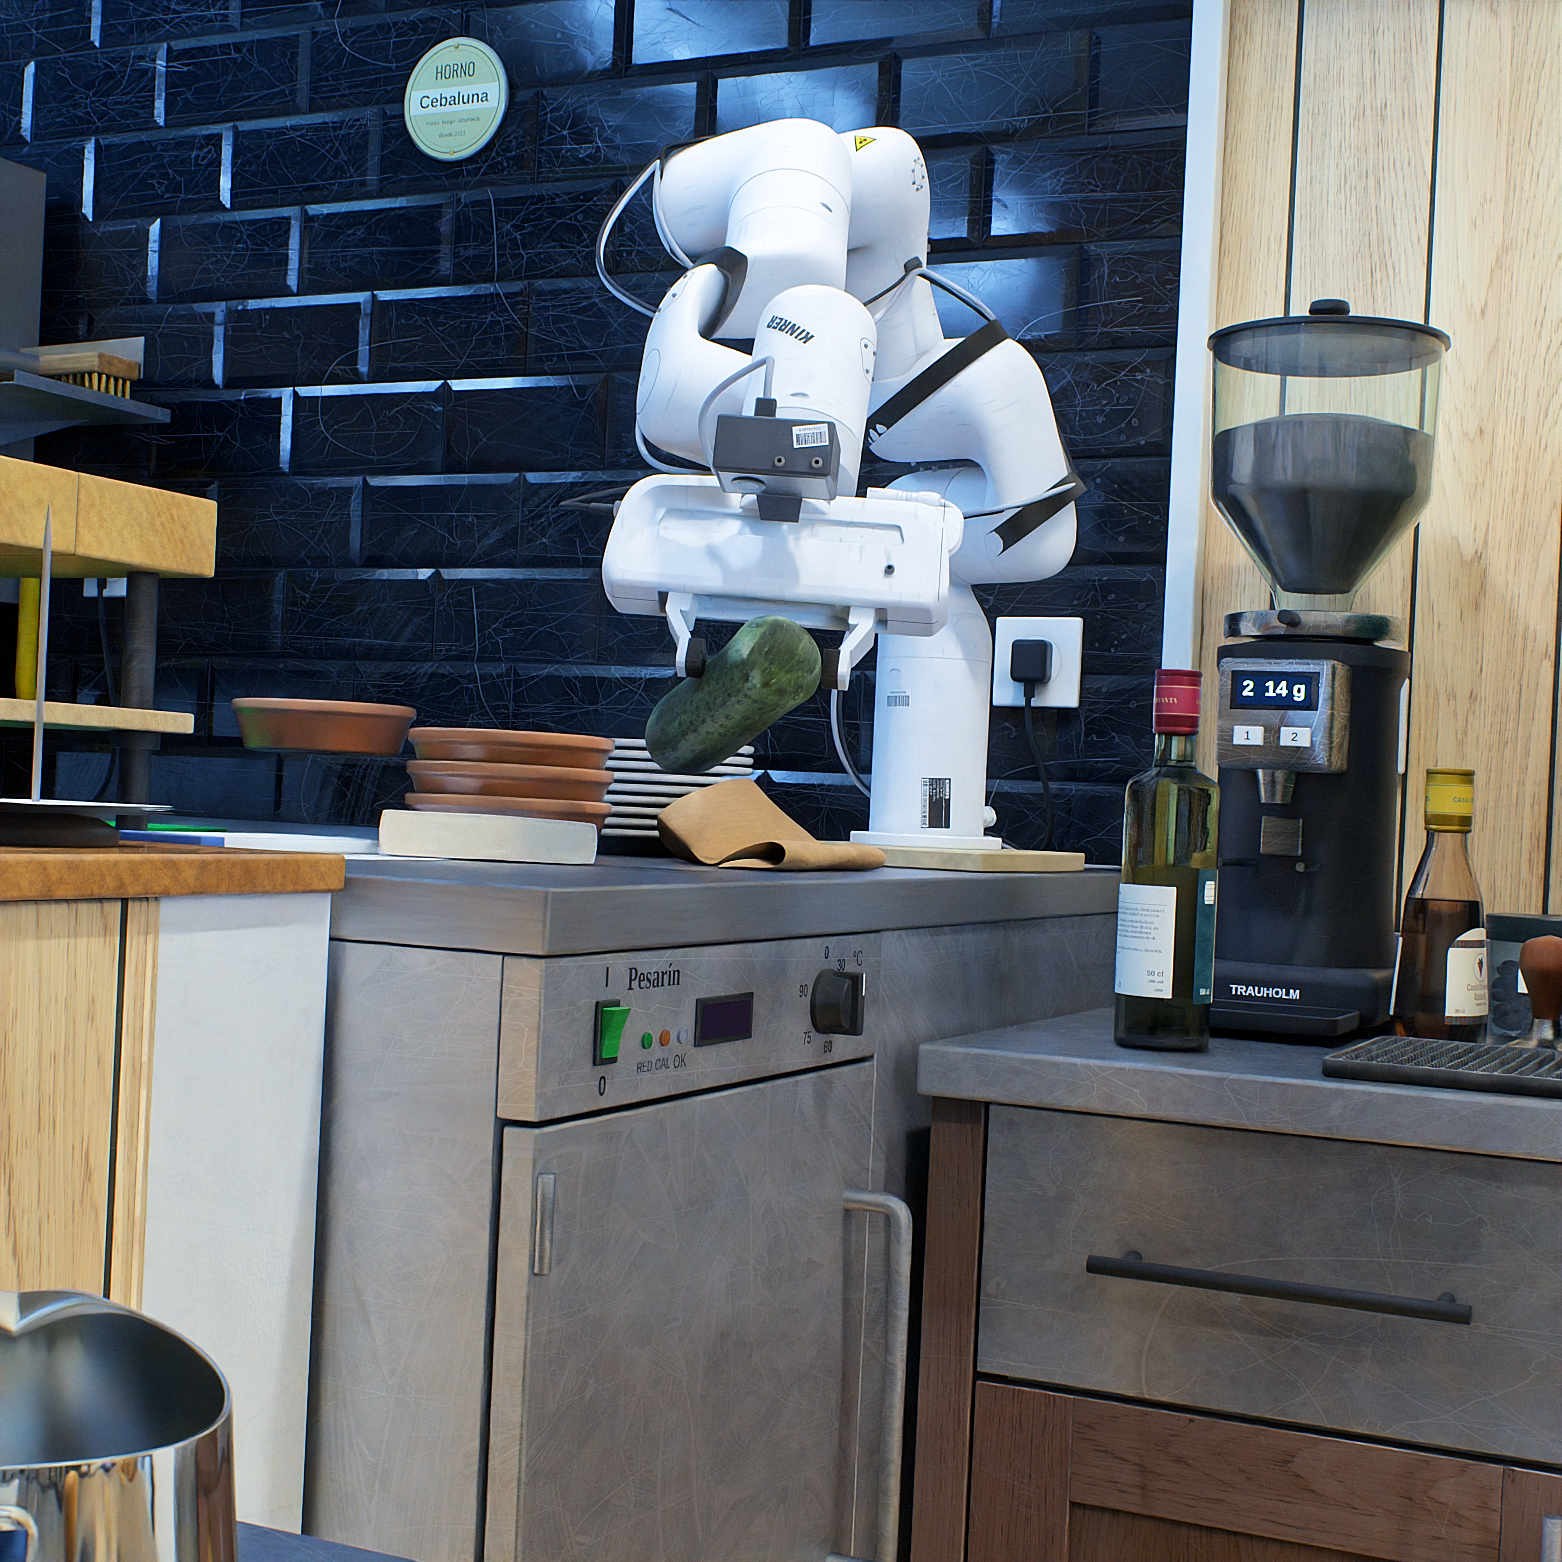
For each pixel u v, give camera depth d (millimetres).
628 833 1761
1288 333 1754
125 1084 1055
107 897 1027
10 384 2296
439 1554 1160
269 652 2521
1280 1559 1457
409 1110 1173
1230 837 1801
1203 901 1550
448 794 1585
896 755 1859
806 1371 1446
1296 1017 1630
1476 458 1963
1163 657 2051
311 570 2500
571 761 1601
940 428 1786
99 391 2429
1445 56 1980
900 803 1856
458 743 1584
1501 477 1954
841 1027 1432
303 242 2514
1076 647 2105
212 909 1104
